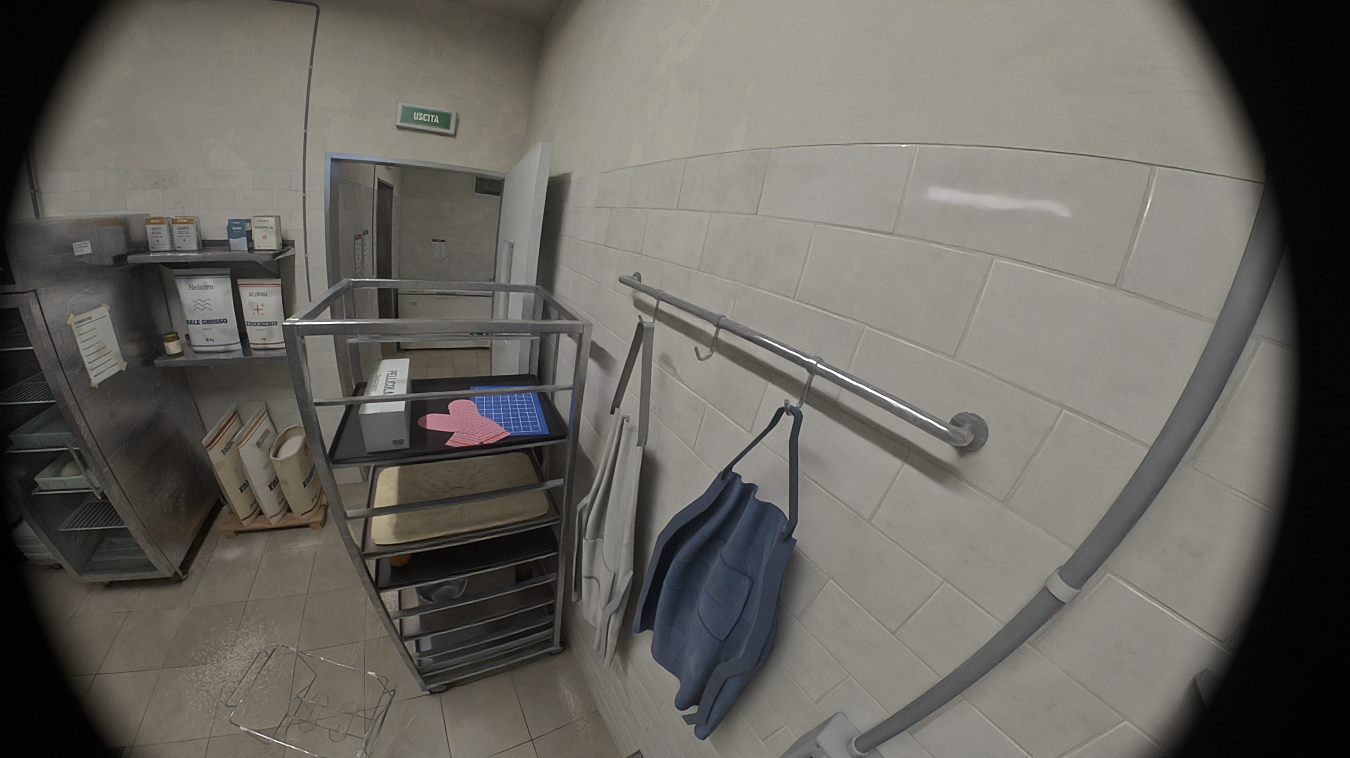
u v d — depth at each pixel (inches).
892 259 12.05
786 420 17.08
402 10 44.75
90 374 23.74
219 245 43.97
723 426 21.09
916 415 10.00
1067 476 7.04
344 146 51.07
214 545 46.77
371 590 28.26
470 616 40.86
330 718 32.30
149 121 28.16
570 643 55.47
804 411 16.14
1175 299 4.51
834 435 14.75
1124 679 4.48
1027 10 5.93
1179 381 4.51
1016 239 8.14
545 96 55.46
